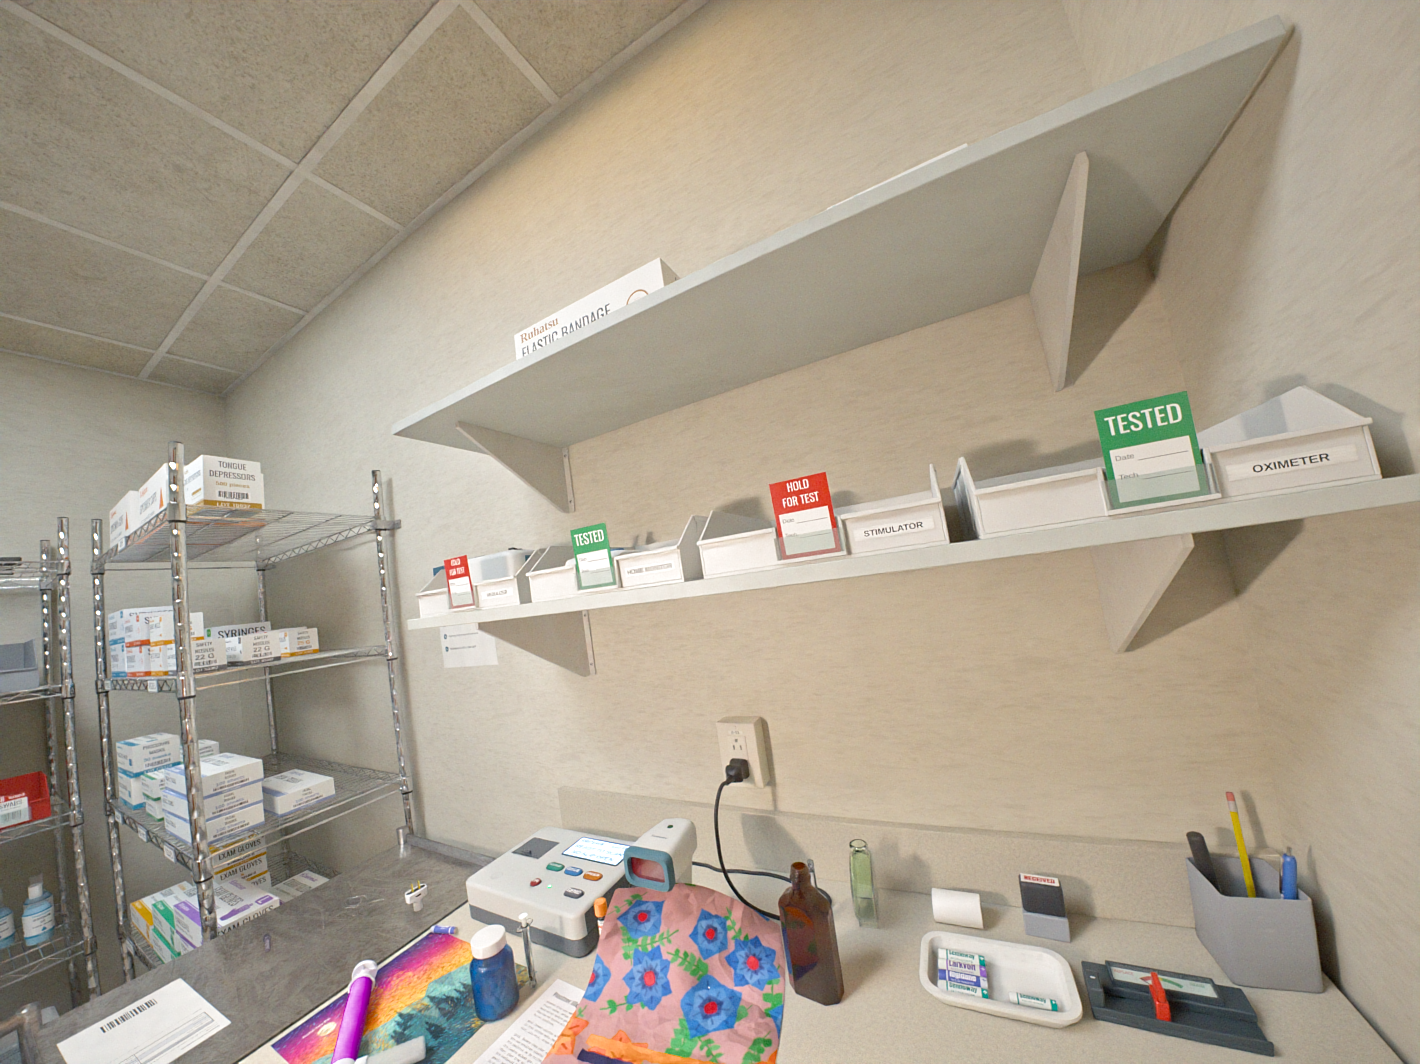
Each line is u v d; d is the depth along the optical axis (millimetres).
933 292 581
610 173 957
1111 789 560
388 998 567
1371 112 256
